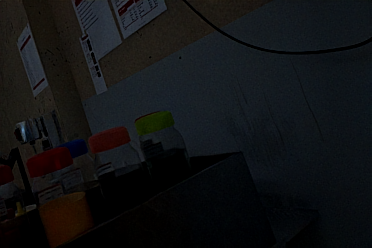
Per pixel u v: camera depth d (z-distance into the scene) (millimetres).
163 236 503
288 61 660
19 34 1609
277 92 695
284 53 631
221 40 782
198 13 785
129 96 1157
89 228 476
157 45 980
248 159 797
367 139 577
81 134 1458
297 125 676
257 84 730
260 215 608
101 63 1271
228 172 598
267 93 715
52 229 472
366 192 598
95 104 1380
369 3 529
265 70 706
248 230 586
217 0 771
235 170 607
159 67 989
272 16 666
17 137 1429
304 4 611
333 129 620
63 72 1492
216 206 566
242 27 728
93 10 1223
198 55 852
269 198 773
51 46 1497
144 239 488
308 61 628
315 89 630
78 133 1452
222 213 568
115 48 1168
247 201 602
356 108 580
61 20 1471
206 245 536
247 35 722
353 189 615
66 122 1439
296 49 642
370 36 539
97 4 1192
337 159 626
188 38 872
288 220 677
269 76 702
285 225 660
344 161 617
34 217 737
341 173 626
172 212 522
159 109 1035
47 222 477
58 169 480
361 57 556
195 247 525
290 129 690
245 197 602
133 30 1051
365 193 599
